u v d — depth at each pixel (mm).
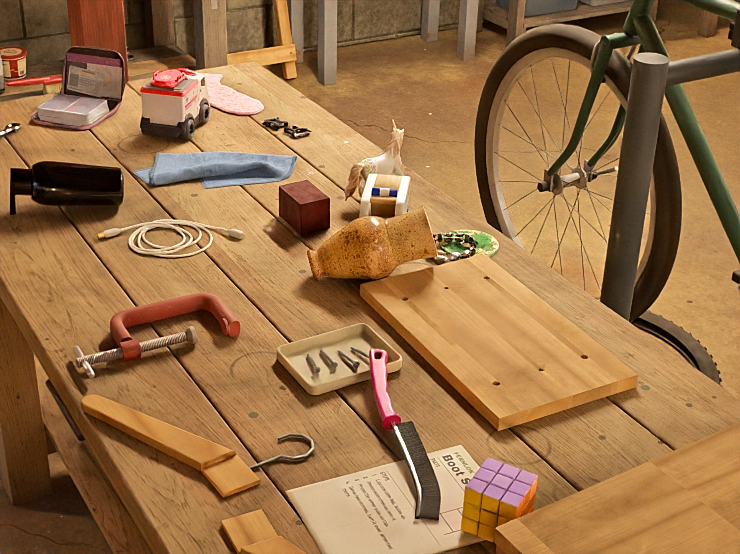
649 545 1106
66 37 4434
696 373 1459
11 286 1601
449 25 5319
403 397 1398
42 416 2377
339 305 1580
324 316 1554
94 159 1976
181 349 1476
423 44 5136
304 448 1308
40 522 2397
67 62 2181
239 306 1571
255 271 1655
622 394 1415
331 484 1255
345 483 1257
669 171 2232
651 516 1142
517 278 1657
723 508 1155
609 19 5531
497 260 1702
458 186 3865
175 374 1427
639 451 1319
